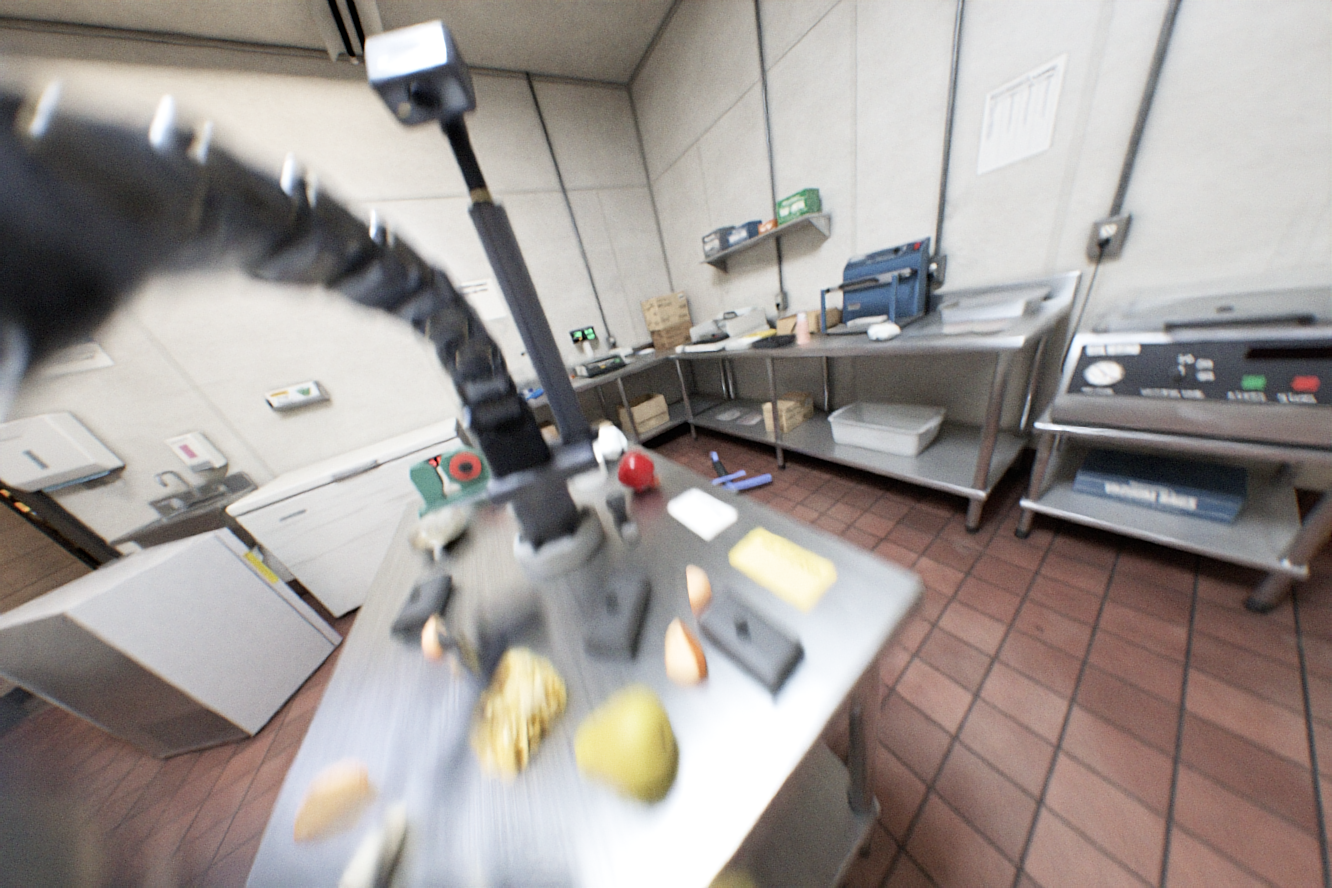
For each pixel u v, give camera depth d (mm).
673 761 276
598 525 581
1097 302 1281
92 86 1496
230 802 1154
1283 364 776
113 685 1179
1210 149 991
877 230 1770
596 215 2882
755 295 2621
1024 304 1235
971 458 1537
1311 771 683
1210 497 1011
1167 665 888
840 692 292
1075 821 699
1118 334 969
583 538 542
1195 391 874
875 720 480
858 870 709
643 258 3217
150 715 1261
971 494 1349
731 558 469
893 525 1579
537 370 514
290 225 154
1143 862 637
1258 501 1052
